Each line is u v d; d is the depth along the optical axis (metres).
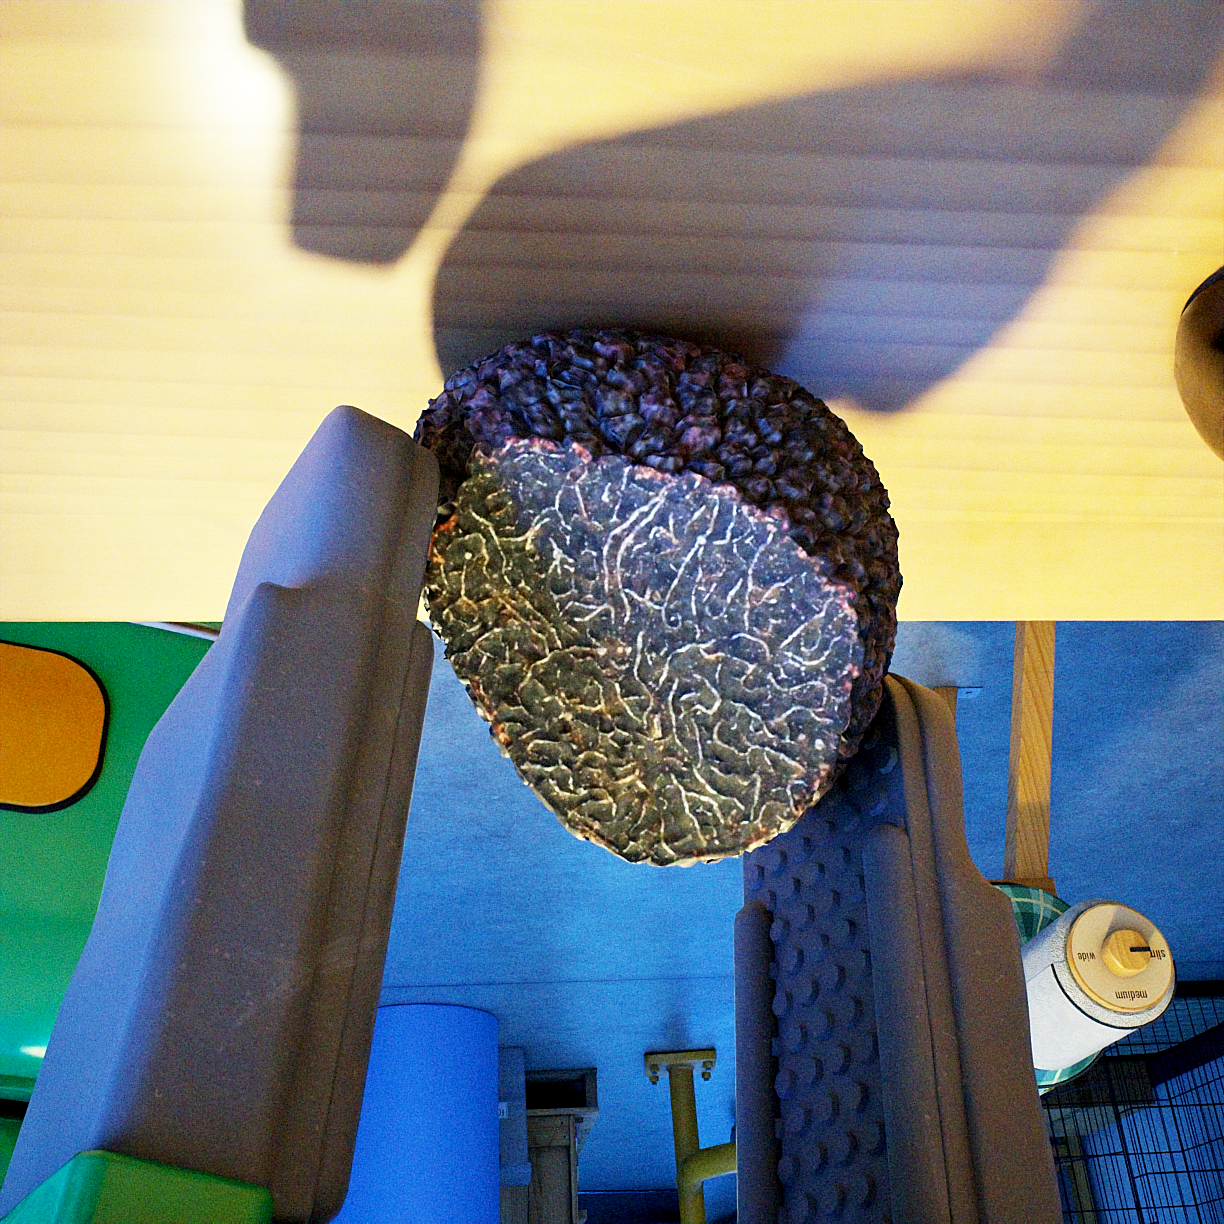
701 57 0.121
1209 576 0.207
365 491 0.117
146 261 0.138
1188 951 3.531
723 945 3.237
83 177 0.128
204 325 0.147
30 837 0.338
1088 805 2.557
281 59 0.118
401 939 3.049
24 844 0.336
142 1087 0.081
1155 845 2.780
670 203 0.135
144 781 0.114
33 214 0.132
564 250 0.140
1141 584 0.208
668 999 3.660
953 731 0.150
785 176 0.133
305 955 0.091
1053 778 2.428
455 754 2.191
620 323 0.150
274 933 0.091
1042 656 1.634
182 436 0.163
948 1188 0.115
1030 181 0.136
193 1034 0.084
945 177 0.134
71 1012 0.101
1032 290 0.149
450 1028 3.545
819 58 0.121
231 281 0.141
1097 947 1.183
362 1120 3.425
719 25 0.118
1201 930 3.362
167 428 0.162
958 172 0.134
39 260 0.137
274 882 0.093
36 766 0.345
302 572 0.112
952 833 0.140
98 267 0.138
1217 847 2.814
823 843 0.147
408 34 0.117
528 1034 3.923
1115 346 0.158
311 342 0.150
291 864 0.094
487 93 0.123
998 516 0.189
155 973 0.085
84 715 0.358
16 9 0.113
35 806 0.341
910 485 0.181
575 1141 4.274
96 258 0.137
